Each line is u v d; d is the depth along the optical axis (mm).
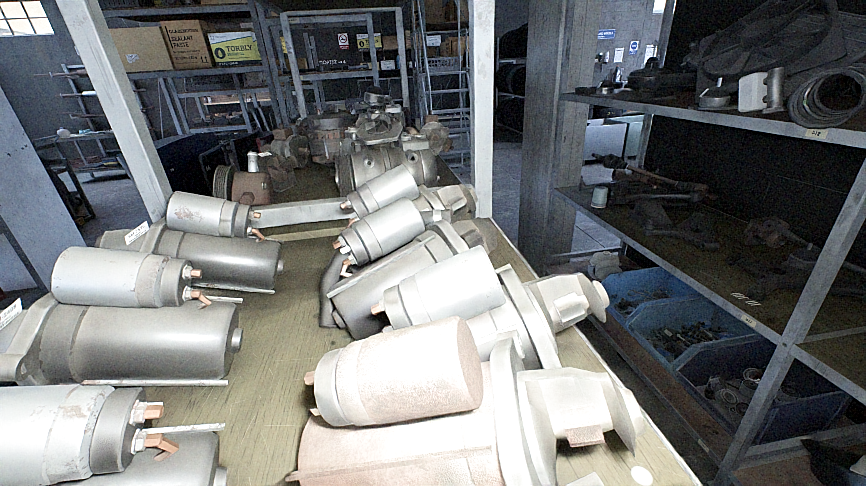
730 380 1721
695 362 1623
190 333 352
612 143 5609
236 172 759
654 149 2457
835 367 1004
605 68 9120
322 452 235
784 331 1108
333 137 1023
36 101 7584
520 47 6984
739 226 1814
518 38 6969
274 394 375
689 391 1618
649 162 2515
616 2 8506
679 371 1633
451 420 216
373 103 1604
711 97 1297
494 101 9041
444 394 188
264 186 747
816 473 1281
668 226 1823
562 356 399
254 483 296
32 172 2389
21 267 2262
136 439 224
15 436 184
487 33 599
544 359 275
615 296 2271
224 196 722
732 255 1491
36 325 306
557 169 2453
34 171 2403
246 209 492
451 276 280
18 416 189
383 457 221
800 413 1397
